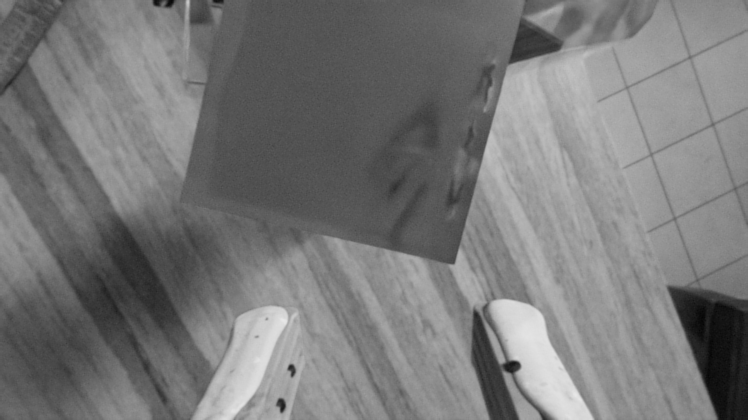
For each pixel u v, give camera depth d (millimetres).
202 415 74
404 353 375
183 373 355
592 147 376
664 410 408
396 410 379
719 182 1354
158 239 343
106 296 343
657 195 1335
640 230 389
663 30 1288
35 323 339
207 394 79
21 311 337
